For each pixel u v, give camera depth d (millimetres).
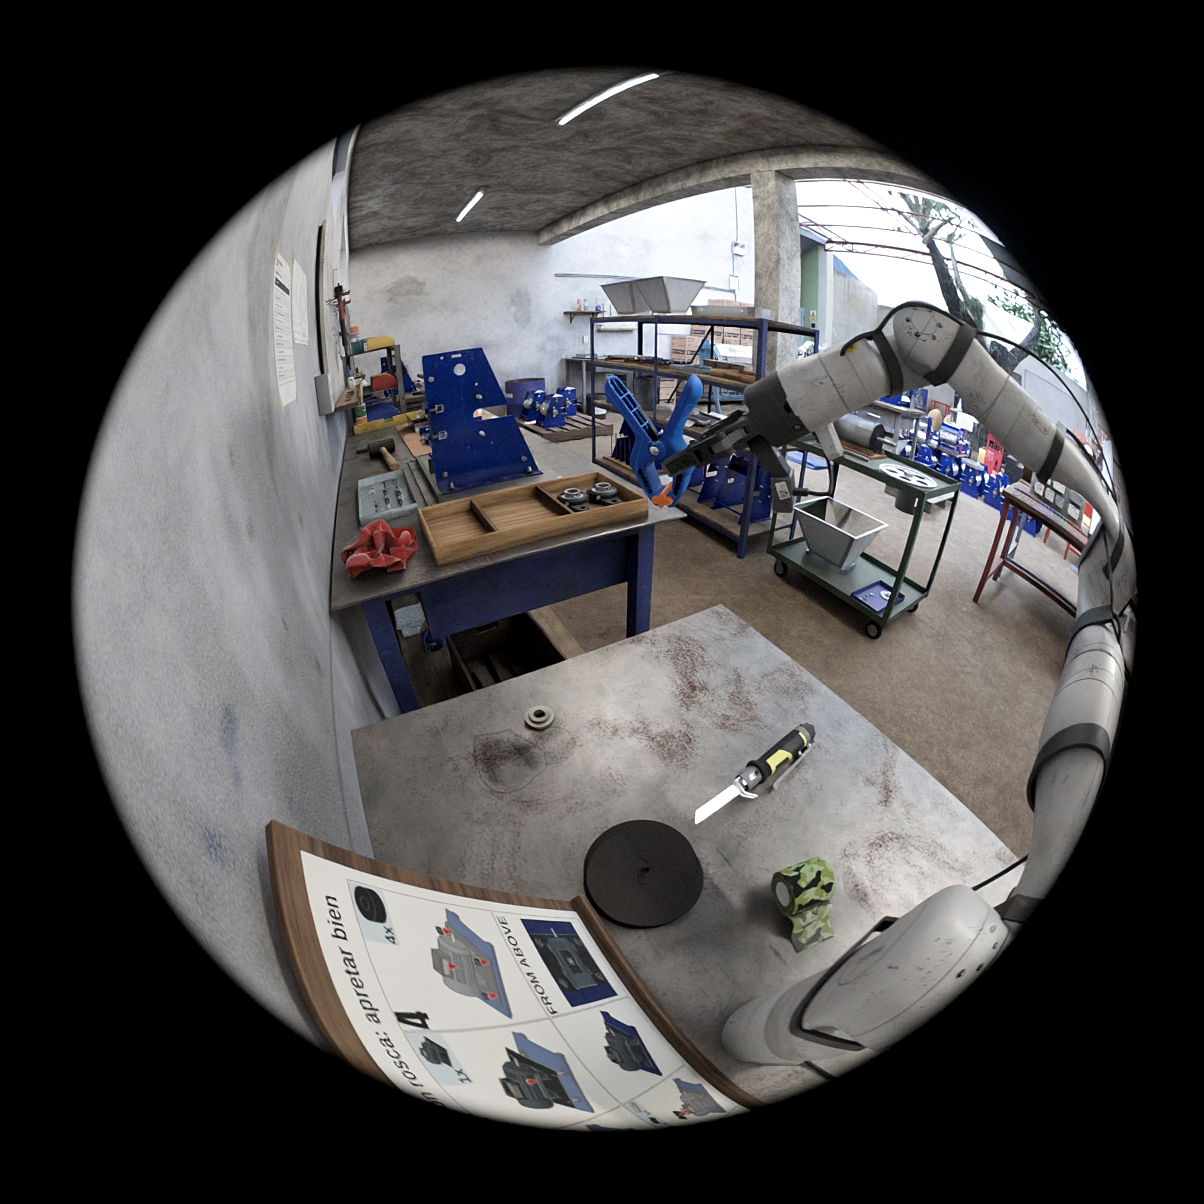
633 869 436
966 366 264
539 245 5184
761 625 2110
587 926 362
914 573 2536
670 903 399
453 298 5102
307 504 711
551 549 871
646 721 635
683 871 429
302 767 334
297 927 128
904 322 287
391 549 826
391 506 1085
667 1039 250
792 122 1130
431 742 595
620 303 3089
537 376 6328
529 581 1008
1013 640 1894
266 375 452
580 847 470
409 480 1265
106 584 95
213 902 99
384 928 180
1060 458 215
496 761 574
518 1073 131
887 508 3502
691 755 581
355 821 430
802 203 7204
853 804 488
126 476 115
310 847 184
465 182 2640
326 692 531
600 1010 247
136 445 123
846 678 1775
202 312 183
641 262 5997
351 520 1027
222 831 150
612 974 313
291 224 437
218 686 216
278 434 526
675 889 412
